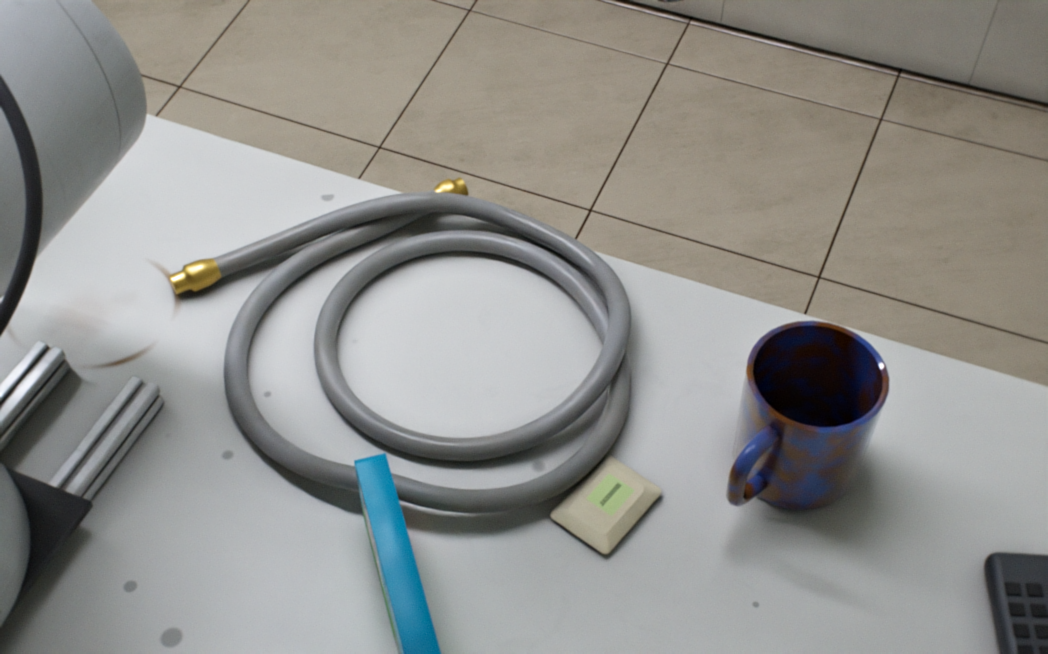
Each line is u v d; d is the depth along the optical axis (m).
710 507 0.908
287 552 0.890
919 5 2.112
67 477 0.899
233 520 0.904
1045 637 0.836
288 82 2.215
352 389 0.964
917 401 0.957
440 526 0.900
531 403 0.956
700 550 0.890
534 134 2.147
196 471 0.926
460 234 1.027
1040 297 1.954
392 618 0.815
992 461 0.929
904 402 0.956
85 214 1.059
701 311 1.003
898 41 2.173
